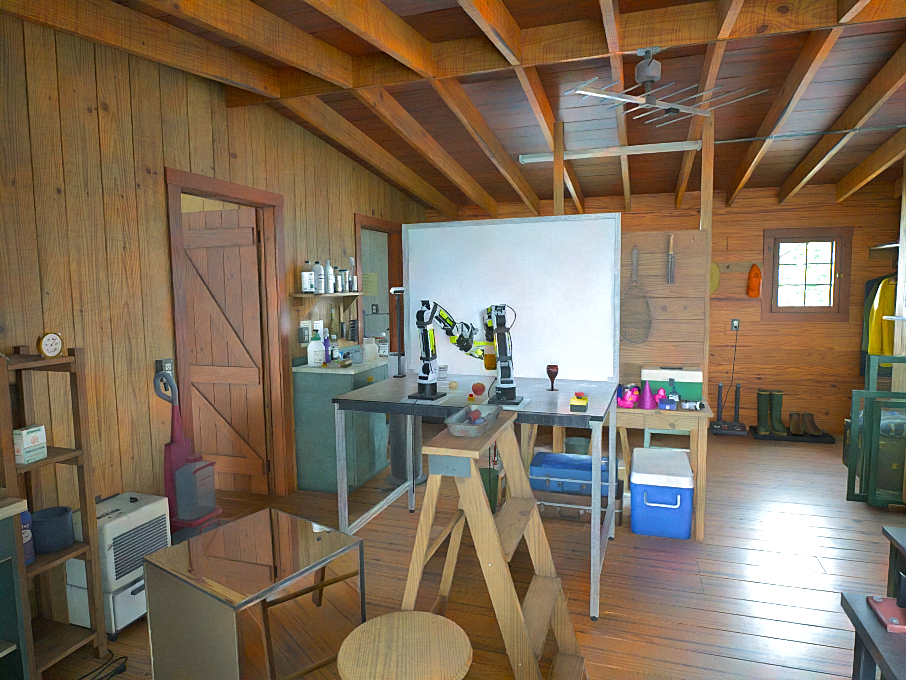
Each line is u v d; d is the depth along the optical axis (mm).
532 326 3309
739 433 5339
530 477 3579
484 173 5121
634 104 3591
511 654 1450
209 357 4018
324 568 1751
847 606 1054
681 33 2540
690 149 3777
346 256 4746
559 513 3492
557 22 2684
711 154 3507
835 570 2831
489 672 2128
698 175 5028
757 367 5506
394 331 5834
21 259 2241
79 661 2207
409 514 3630
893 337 4872
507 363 2616
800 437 5106
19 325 2238
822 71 3096
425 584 2770
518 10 2506
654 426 3211
